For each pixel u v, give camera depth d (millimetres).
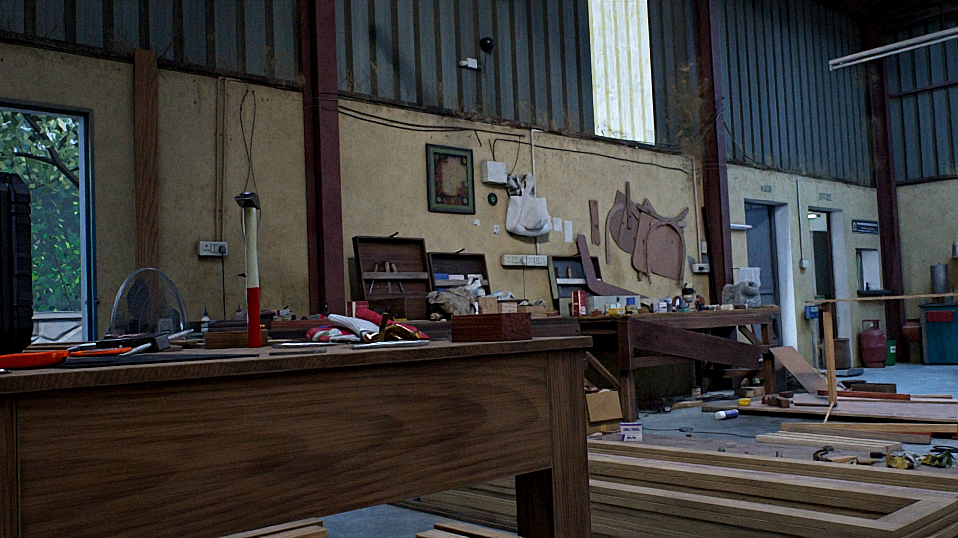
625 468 3463
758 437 5283
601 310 6984
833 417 6214
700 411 7088
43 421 873
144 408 942
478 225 6832
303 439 1072
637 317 6703
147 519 936
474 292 6175
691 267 8796
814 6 11316
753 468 3602
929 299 11603
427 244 6465
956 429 5060
